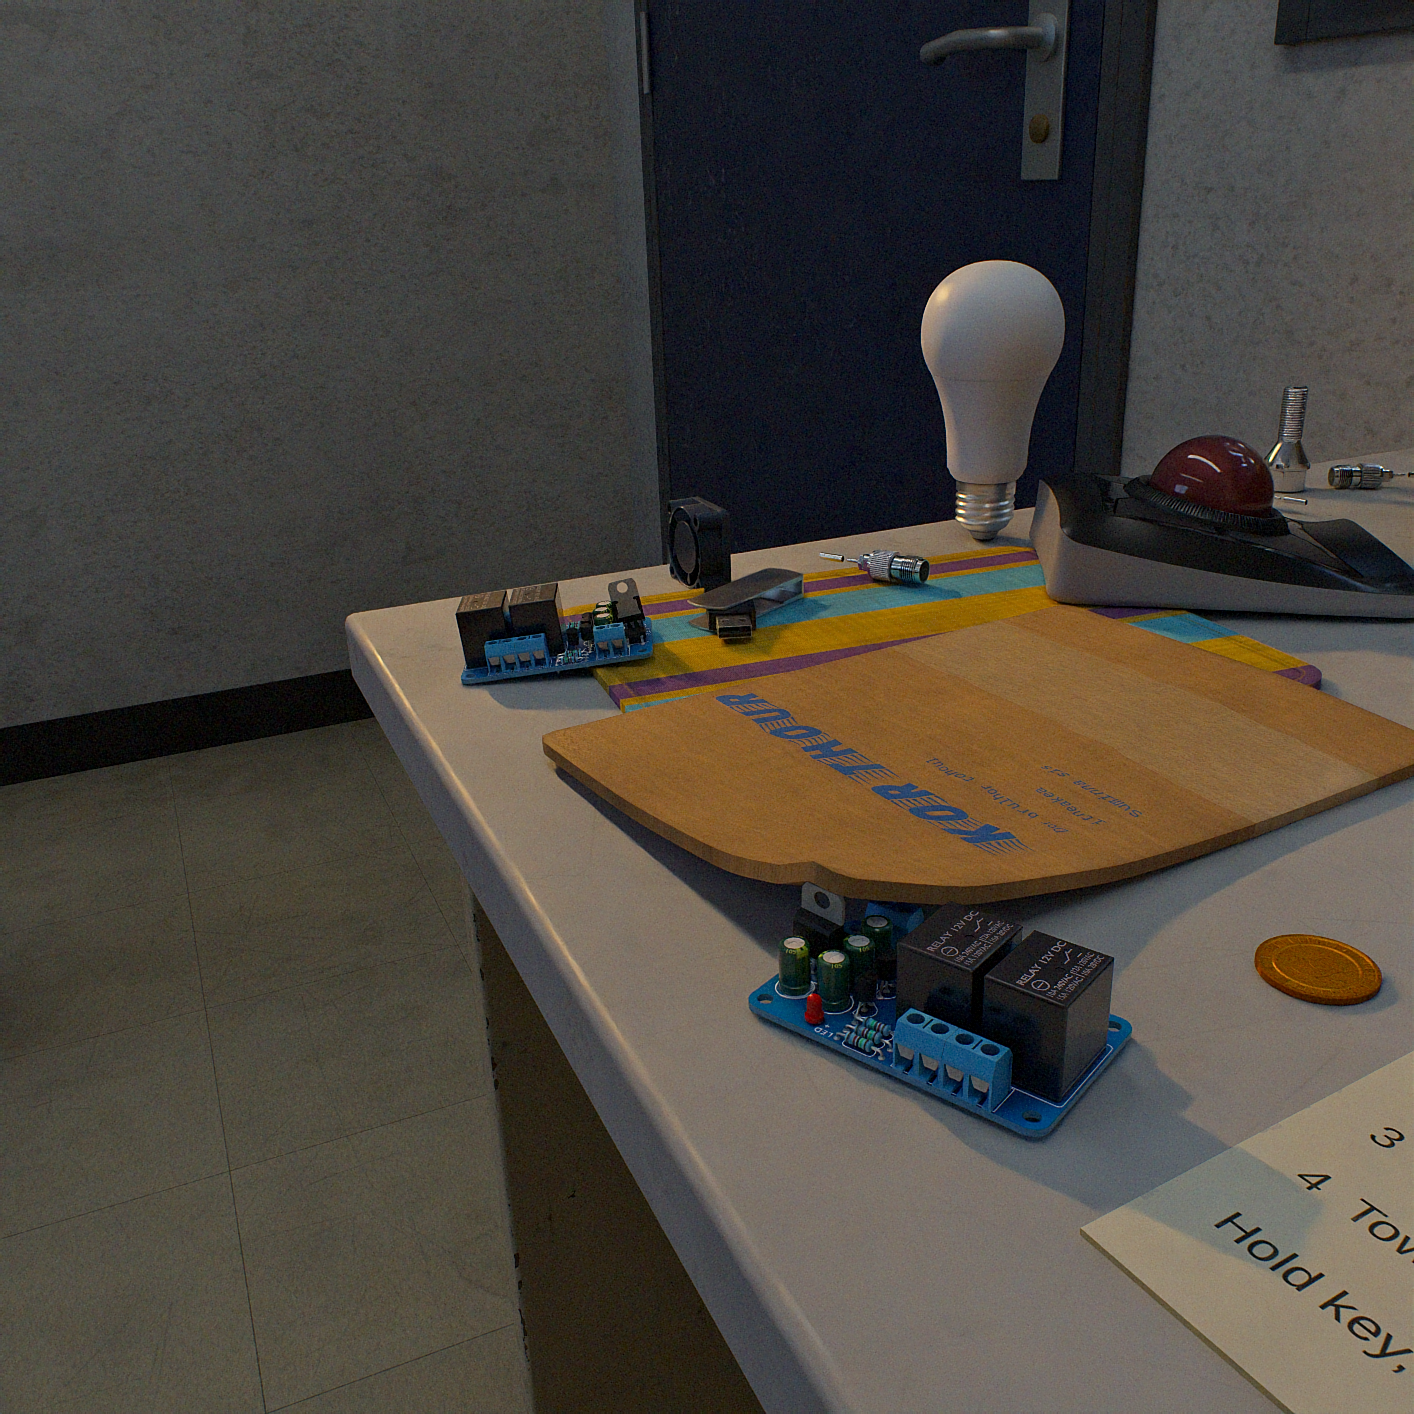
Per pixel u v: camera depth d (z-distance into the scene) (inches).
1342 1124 9.00
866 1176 8.79
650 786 13.62
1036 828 12.60
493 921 13.79
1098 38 44.87
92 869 74.90
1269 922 11.49
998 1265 8.04
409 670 18.27
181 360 82.16
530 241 88.34
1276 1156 8.74
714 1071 9.87
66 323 78.98
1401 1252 7.94
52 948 67.17
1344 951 10.92
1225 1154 8.77
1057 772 13.81
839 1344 7.54
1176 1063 9.76
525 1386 26.19
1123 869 11.97
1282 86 38.92
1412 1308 7.56
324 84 80.35
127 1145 53.01
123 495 83.35
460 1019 60.14
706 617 19.31
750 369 74.25
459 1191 49.89
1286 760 14.03
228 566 87.35
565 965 11.36
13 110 74.49
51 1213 49.62
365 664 19.41
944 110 53.48
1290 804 13.16
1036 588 20.18
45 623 83.96
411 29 81.28
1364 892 11.89
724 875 12.62
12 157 75.19
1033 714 15.18
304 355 84.96
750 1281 8.16
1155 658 16.70
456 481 91.65
